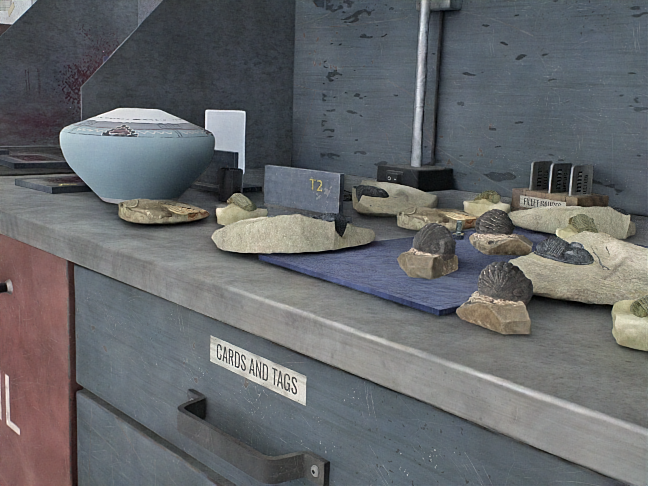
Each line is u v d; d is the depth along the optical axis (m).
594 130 1.099
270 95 1.525
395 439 0.507
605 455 0.379
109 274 0.739
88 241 0.765
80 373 0.847
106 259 0.740
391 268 0.653
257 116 1.512
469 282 0.614
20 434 0.992
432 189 1.250
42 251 0.892
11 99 1.791
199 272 0.641
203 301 0.625
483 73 1.226
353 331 0.501
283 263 0.663
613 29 1.066
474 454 0.461
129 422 0.783
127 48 1.315
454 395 0.444
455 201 1.146
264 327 0.569
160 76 1.363
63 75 1.861
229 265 0.670
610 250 0.632
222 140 1.381
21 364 0.969
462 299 0.561
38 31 1.808
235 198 0.857
